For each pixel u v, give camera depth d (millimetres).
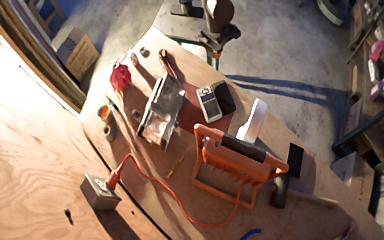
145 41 799
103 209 355
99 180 374
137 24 2098
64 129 489
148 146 646
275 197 514
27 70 420
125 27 2106
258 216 545
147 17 2121
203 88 677
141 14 2154
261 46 1859
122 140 660
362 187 919
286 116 1598
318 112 1581
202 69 727
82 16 2354
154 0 2225
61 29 2356
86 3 2471
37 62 1040
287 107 1624
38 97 416
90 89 1858
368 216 457
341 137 1358
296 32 1913
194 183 581
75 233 204
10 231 83
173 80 615
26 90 343
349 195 512
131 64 764
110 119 671
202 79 712
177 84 626
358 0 1706
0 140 139
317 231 496
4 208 91
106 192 363
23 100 294
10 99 225
